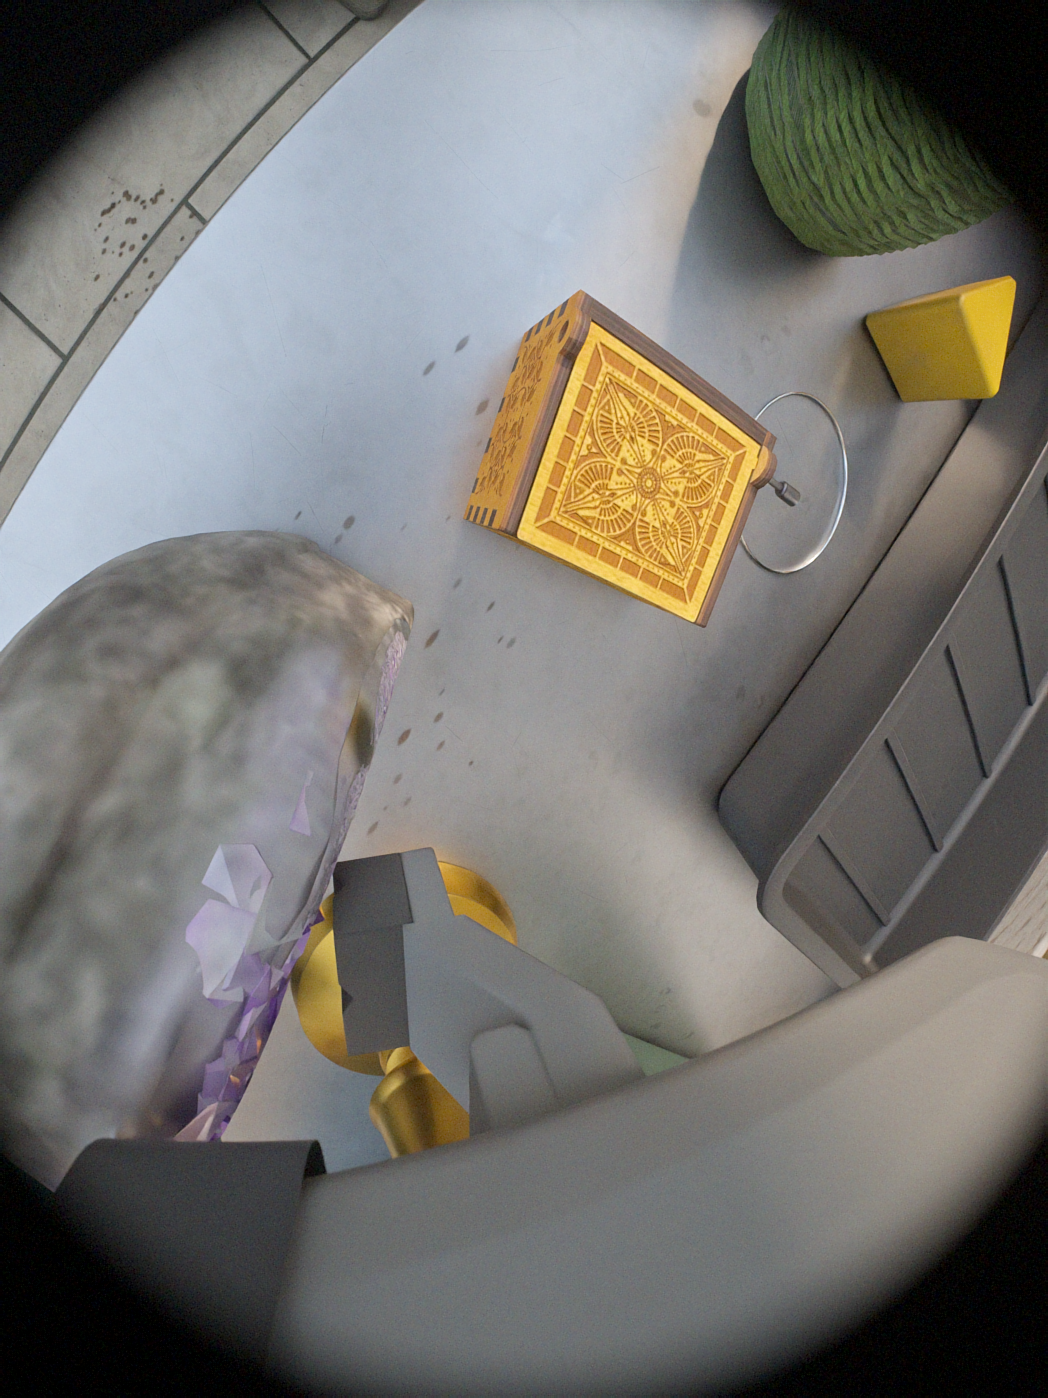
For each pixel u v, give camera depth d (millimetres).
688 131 131
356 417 130
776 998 286
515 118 118
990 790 292
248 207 107
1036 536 242
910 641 169
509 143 120
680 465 122
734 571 183
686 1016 259
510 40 111
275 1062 183
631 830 204
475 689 164
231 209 106
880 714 158
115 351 107
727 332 155
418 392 133
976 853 283
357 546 140
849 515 194
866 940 299
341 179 111
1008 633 257
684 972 245
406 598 149
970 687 257
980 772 290
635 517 122
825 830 239
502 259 129
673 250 142
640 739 191
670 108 128
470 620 157
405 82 108
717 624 187
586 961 219
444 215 121
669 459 121
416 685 157
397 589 147
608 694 181
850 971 203
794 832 161
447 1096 131
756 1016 285
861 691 176
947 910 281
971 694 254
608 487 118
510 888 193
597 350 108
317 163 108
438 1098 130
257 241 110
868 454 188
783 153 123
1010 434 174
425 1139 123
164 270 706
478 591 155
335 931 56
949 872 290
